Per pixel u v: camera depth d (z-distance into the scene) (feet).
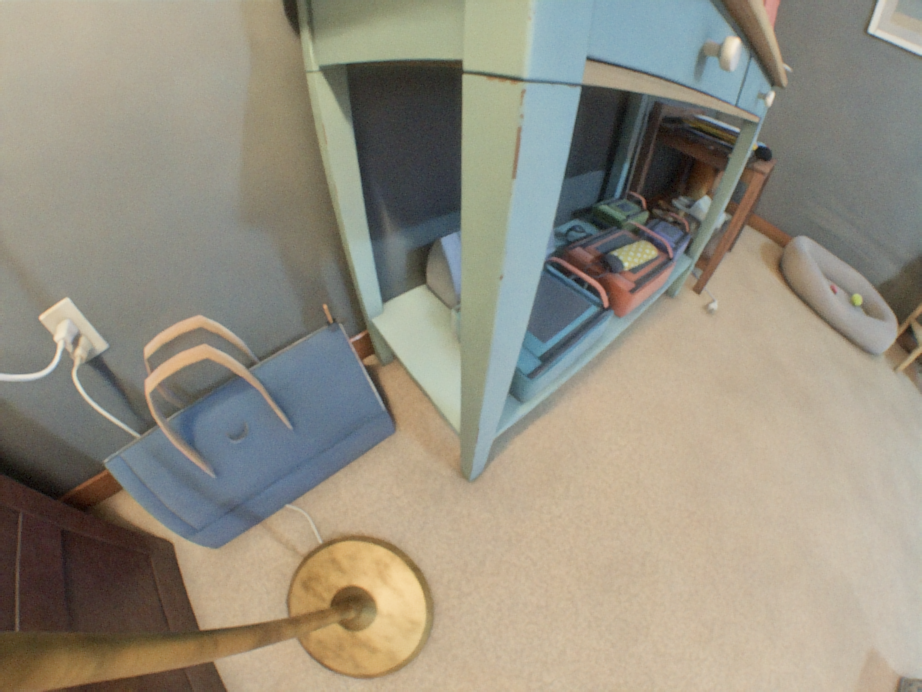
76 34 0.361
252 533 1.505
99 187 0.755
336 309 2.072
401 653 1.095
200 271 1.308
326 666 1.000
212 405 1.221
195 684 0.646
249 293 1.575
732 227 2.566
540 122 0.428
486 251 0.630
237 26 0.776
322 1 0.696
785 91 3.108
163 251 1.118
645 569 1.424
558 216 3.101
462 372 1.048
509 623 1.273
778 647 0.821
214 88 0.885
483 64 0.397
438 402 1.658
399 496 1.784
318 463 1.657
